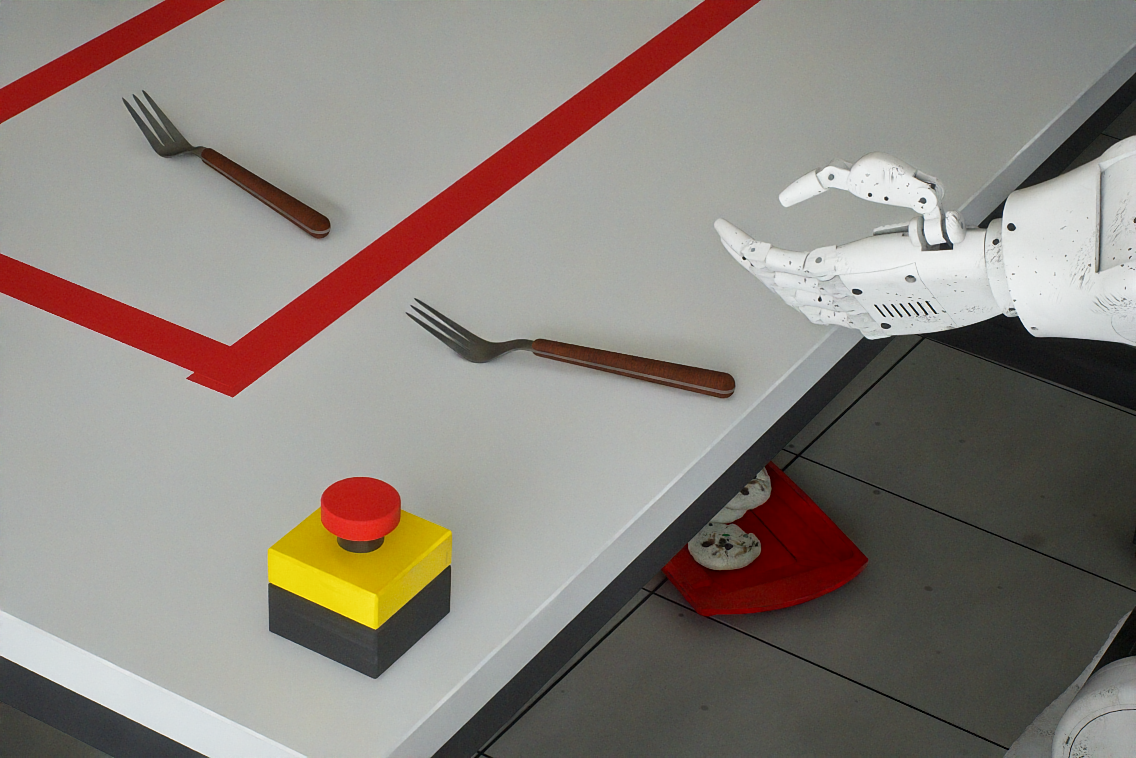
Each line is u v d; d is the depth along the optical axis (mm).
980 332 2763
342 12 1969
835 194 1776
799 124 1856
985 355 2772
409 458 1501
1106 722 1833
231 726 1309
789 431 1657
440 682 1341
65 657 1358
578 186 1768
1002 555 2789
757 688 2592
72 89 1848
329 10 1970
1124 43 1987
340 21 1956
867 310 1481
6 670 1409
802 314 1648
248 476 1479
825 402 1695
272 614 1358
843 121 1863
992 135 1856
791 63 1934
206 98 1847
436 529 1357
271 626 1363
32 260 1658
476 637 1372
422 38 1939
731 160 1808
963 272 1428
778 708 2568
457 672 1348
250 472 1483
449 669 1350
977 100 1899
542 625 1403
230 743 1316
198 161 1772
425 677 1343
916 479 2896
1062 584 2753
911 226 1433
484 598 1399
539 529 1451
